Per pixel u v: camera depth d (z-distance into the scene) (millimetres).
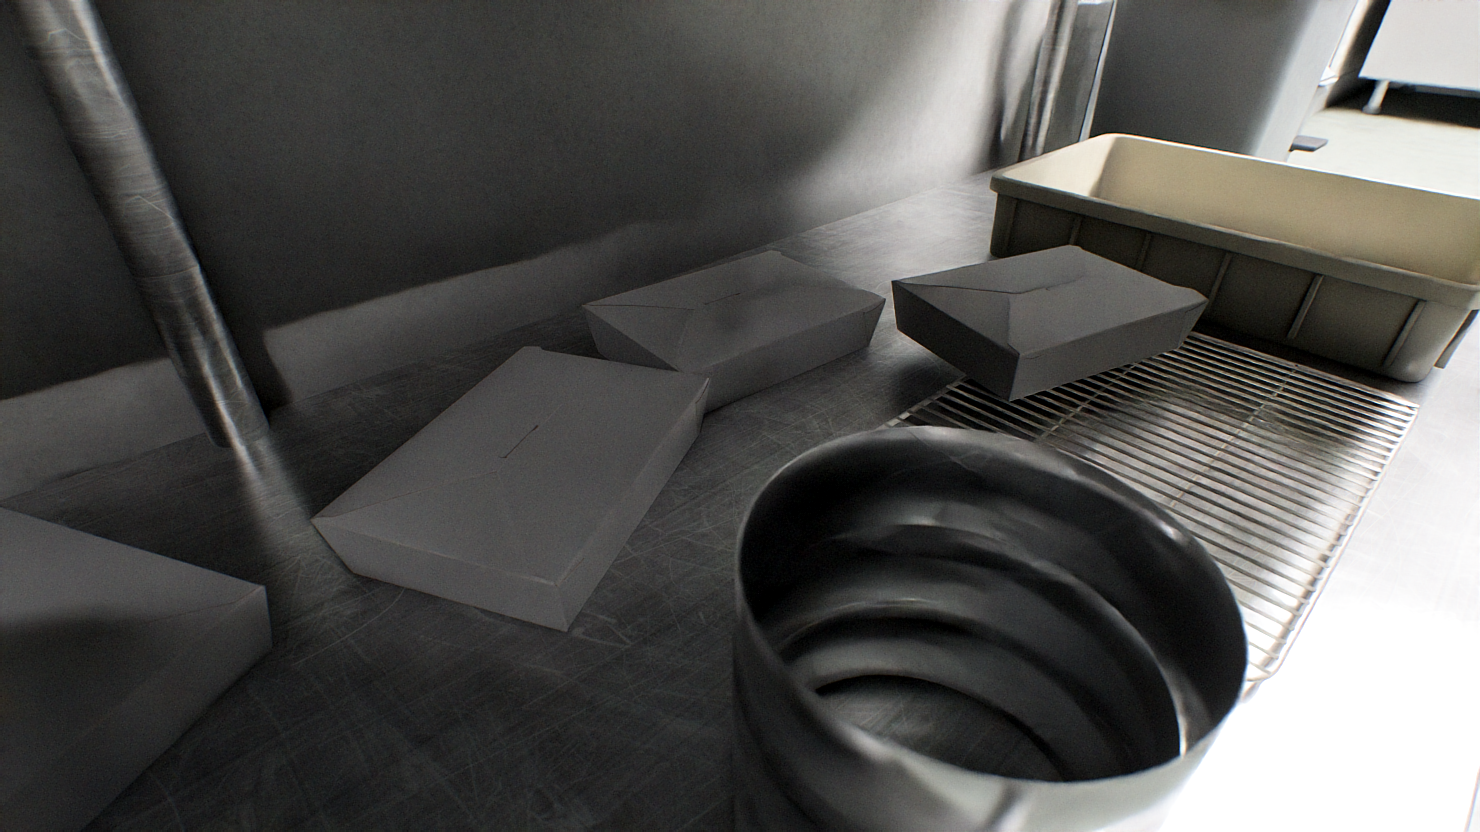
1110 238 758
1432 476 525
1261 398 610
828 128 924
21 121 440
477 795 324
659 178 777
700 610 413
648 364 582
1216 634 228
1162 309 601
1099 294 616
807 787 211
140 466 514
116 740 311
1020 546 310
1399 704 369
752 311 617
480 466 435
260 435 543
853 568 333
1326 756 345
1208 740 181
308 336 601
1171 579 254
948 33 1010
